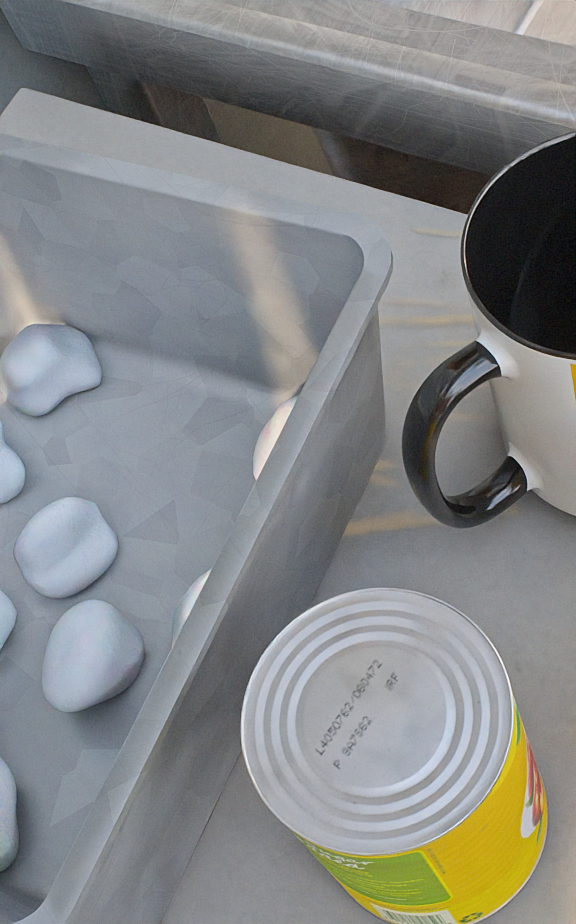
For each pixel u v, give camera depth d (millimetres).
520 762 412
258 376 579
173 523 567
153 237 532
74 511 546
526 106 575
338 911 483
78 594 562
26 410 599
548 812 482
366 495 555
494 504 509
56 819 520
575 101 569
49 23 699
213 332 568
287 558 487
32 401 596
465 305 586
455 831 387
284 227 489
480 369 441
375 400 524
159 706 413
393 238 610
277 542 471
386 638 414
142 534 568
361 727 403
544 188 473
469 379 441
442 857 399
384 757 397
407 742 398
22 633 560
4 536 583
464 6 900
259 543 435
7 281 608
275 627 501
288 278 513
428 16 612
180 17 646
